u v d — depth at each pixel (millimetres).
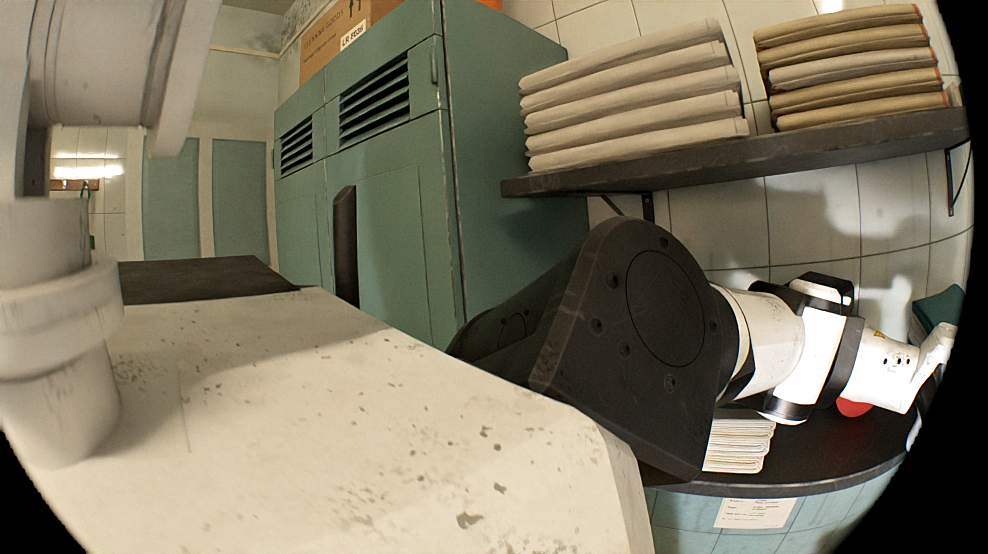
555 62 801
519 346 138
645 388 118
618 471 56
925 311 208
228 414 57
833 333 207
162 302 115
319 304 136
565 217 752
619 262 147
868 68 216
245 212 2011
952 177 194
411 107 590
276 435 53
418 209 574
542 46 771
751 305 205
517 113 673
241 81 2149
